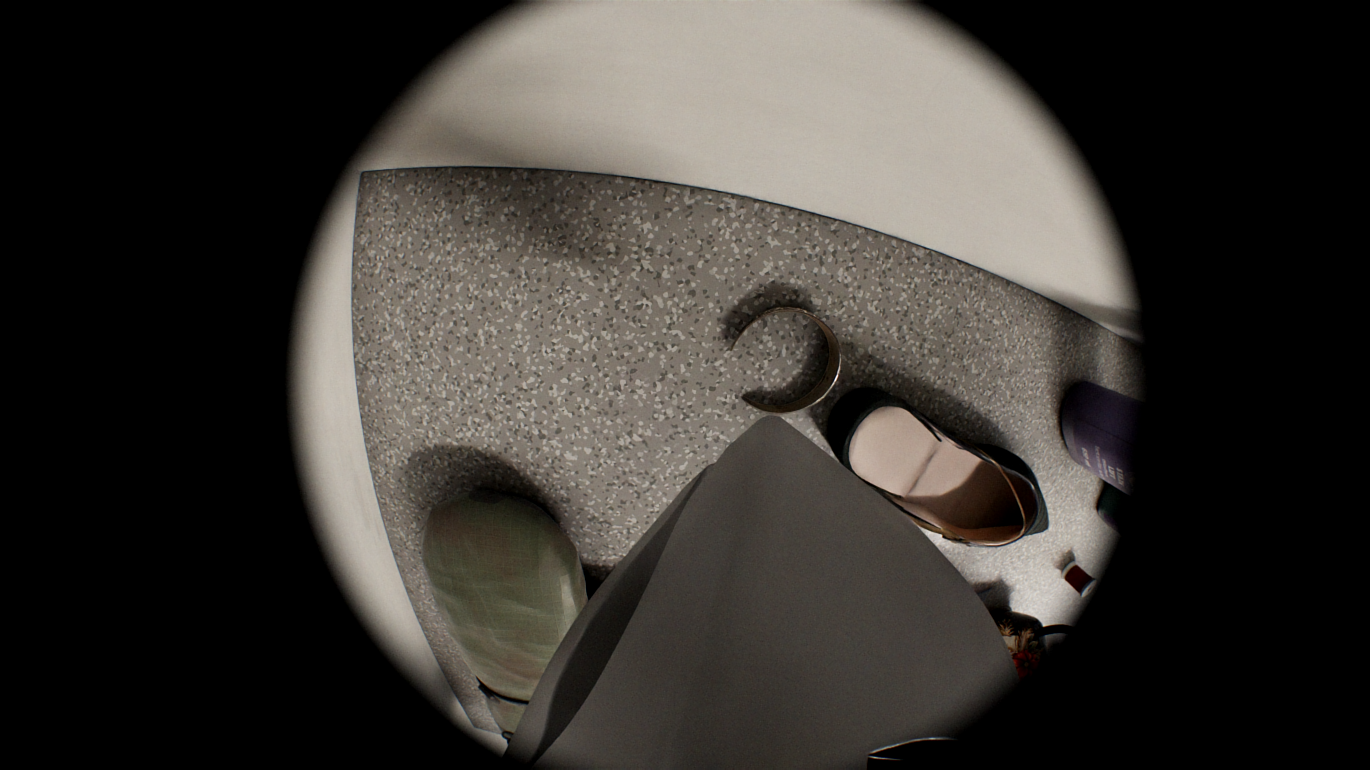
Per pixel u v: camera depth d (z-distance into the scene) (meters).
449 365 0.187
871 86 0.058
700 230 0.182
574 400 0.201
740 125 0.093
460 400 0.194
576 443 0.208
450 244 0.168
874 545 0.054
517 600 0.180
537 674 0.196
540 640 0.188
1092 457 0.217
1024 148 0.058
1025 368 0.226
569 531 0.226
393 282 0.169
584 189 0.170
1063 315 0.218
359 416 0.190
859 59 0.051
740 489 0.051
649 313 0.192
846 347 0.207
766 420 0.085
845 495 0.064
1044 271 0.151
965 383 0.223
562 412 0.202
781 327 0.201
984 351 0.218
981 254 0.169
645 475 0.218
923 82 0.051
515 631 0.185
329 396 0.160
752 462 0.058
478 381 0.192
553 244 0.176
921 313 0.206
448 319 0.180
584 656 0.057
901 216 0.149
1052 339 0.222
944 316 0.208
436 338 0.182
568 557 0.194
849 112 0.072
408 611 0.235
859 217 0.172
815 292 0.197
